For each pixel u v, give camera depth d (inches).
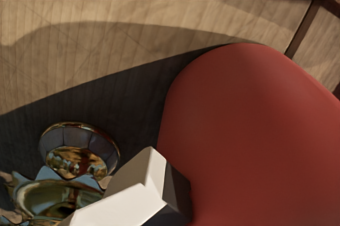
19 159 6.26
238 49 4.14
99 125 5.62
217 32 4.38
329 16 4.19
